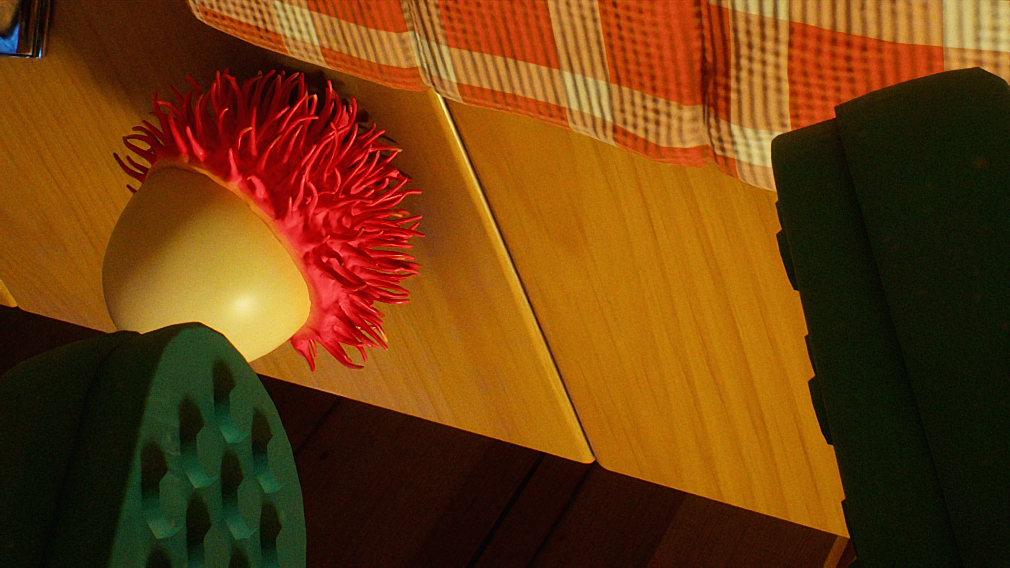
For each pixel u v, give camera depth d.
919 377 0.058
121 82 0.286
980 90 0.070
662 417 0.260
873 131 0.069
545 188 0.239
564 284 0.251
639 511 1.460
